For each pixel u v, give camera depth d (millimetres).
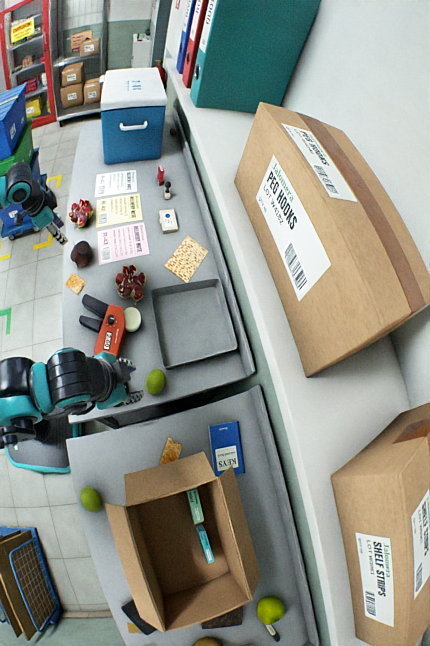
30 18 1000
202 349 839
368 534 162
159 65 1381
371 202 219
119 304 821
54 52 1686
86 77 2391
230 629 504
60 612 798
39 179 1758
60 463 1085
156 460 679
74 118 2493
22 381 267
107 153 994
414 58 147
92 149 1075
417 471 140
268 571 613
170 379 779
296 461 233
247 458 746
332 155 232
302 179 209
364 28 196
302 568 584
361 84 260
